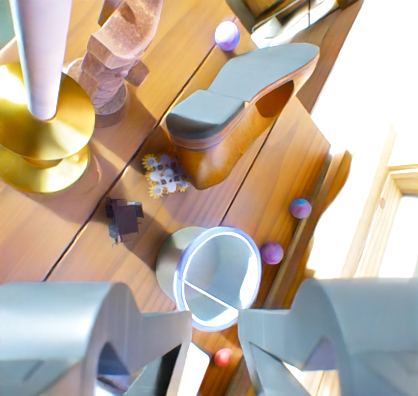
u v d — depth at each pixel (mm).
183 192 356
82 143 144
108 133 302
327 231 446
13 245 253
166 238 342
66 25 62
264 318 69
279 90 406
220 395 391
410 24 638
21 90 127
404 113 497
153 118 332
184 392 257
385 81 582
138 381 72
